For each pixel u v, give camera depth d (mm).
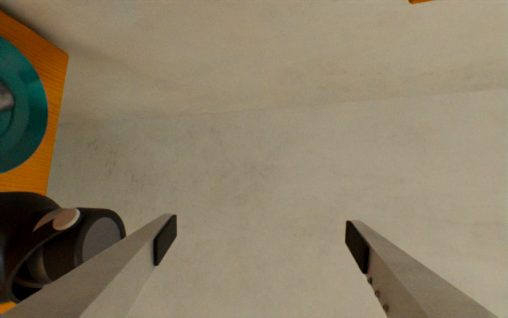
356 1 432
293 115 777
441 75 622
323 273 681
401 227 664
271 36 510
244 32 502
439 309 96
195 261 757
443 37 505
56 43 545
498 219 626
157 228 155
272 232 727
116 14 468
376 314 640
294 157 753
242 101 758
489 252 617
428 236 648
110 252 128
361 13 455
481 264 616
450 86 666
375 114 729
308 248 700
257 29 494
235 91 707
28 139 445
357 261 154
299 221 717
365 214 686
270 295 698
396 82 653
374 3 435
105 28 501
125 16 472
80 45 548
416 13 453
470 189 648
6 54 424
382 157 704
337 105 755
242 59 578
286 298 688
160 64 603
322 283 677
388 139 709
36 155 477
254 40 521
